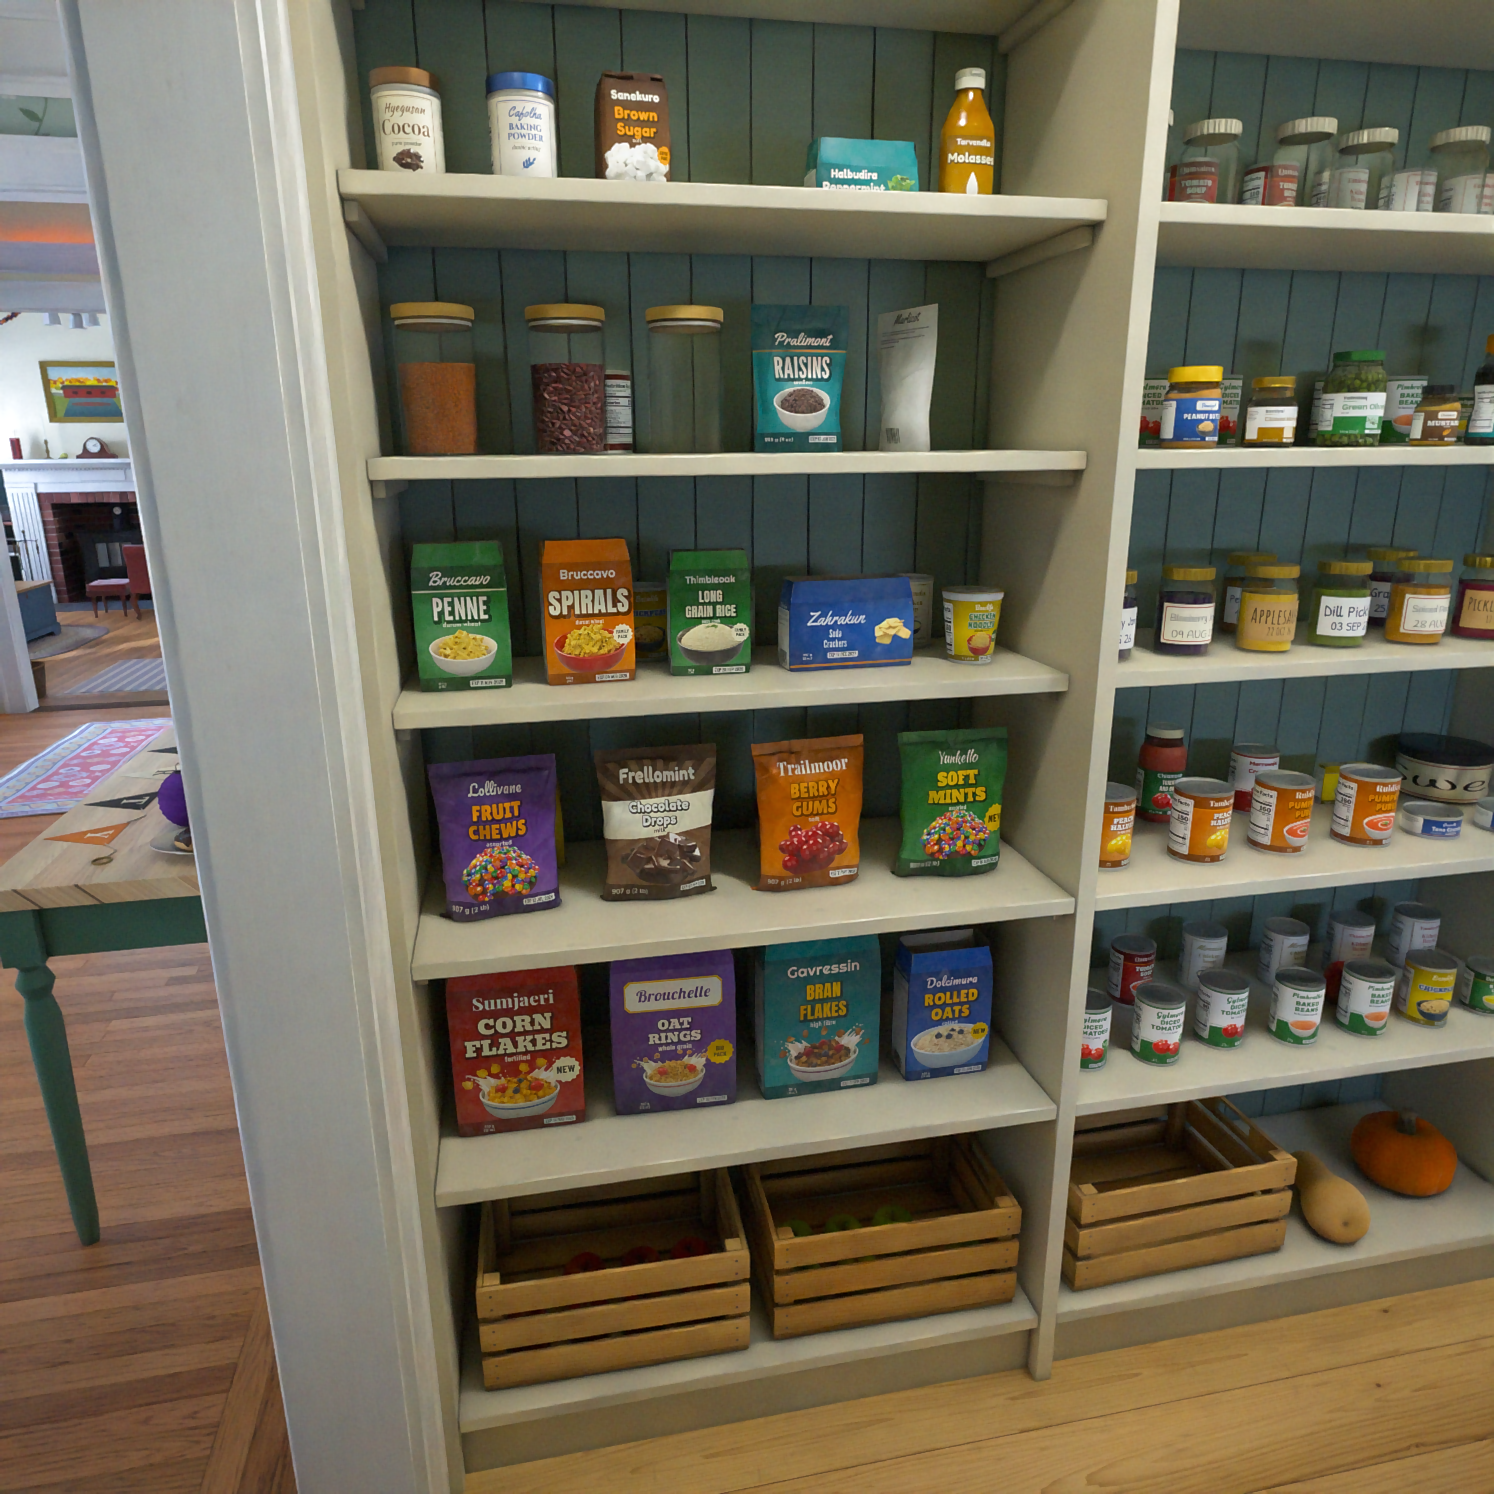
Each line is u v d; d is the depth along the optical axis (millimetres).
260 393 958
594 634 1414
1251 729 1923
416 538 1541
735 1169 1954
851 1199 1933
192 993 2967
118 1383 1732
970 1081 1643
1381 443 1739
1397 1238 1845
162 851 1896
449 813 1392
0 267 5527
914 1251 1808
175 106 887
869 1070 1625
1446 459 1491
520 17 1391
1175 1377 1727
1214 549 1809
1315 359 1752
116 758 5184
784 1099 1601
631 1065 1544
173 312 927
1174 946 2020
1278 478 1797
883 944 1888
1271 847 1634
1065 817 1502
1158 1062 1675
